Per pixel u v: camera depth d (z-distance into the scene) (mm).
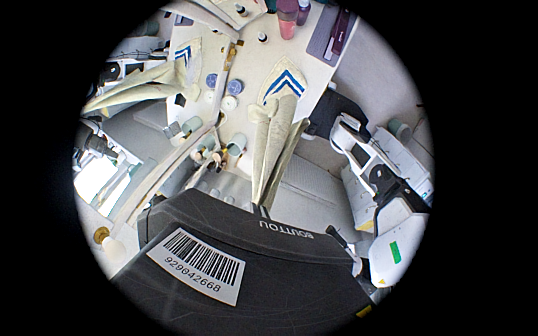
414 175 393
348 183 1134
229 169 802
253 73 405
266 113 477
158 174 267
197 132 410
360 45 491
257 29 279
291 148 227
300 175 1106
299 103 444
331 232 296
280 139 202
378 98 725
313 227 873
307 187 1020
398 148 579
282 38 287
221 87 410
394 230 176
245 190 911
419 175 348
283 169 190
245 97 481
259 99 467
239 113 537
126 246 211
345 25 152
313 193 997
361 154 473
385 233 204
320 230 871
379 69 544
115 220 138
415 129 633
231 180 928
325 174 1300
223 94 489
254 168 182
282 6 111
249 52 349
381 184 322
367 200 802
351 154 537
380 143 801
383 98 696
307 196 1037
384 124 849
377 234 245
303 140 1320
